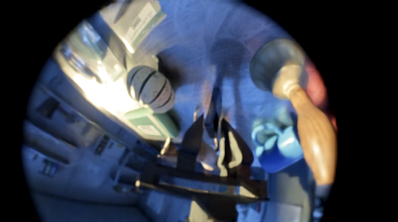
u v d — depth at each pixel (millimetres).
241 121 190
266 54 58
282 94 61
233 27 54
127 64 148
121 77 187
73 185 1176
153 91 125
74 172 1209
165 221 1924
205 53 98
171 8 51
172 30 78
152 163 82
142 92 123
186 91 179
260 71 76
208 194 82
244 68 94
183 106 226
